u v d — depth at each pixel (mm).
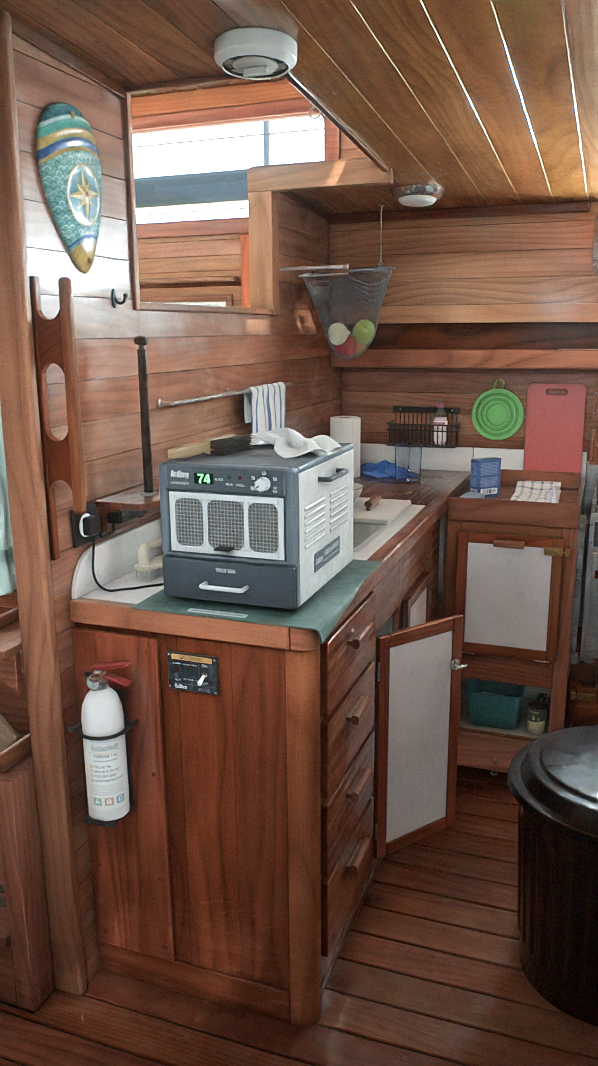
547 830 1830
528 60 1683
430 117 2062
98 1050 1817
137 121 3576
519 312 3093
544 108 1970
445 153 2368
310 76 1795
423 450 3484
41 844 1897
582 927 1818
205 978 1942
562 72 1742
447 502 2917
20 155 1579
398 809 2333
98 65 1746
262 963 1884
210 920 1908
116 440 1965
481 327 3305
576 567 2851
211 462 1728
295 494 1649
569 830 1753
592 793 1798
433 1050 1812
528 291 3066
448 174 2600
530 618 2908
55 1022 1893
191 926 1932
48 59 1631
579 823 1764
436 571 2962
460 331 3337
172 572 1775
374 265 3238
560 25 1515
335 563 1936
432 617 2953
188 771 1836
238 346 2560
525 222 3017
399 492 3021
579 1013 1877
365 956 2094
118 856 1945
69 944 1936
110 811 1801
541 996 1957
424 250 3161
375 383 3506
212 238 3591
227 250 3580
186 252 3646
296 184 2641
